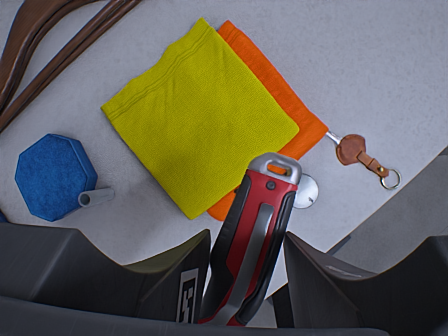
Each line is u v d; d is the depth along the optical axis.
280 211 0.134
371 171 0.299
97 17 0.305
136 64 0.327
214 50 0.297
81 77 0.335
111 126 0.330
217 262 0.133
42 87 0.331
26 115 0.343
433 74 0.290
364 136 0.299
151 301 0.063
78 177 0.311
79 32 0.307
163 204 0.323
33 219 0.342
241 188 0.139
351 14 0.300
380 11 0.297
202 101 0.297
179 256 0.091
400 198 1.138
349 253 1.161
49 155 0.315
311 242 0.306
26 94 0.317
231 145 0.294
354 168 0.301
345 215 0.302
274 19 0.310
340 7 0.302
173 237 0.322
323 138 0.304
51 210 0.314
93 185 0.325
